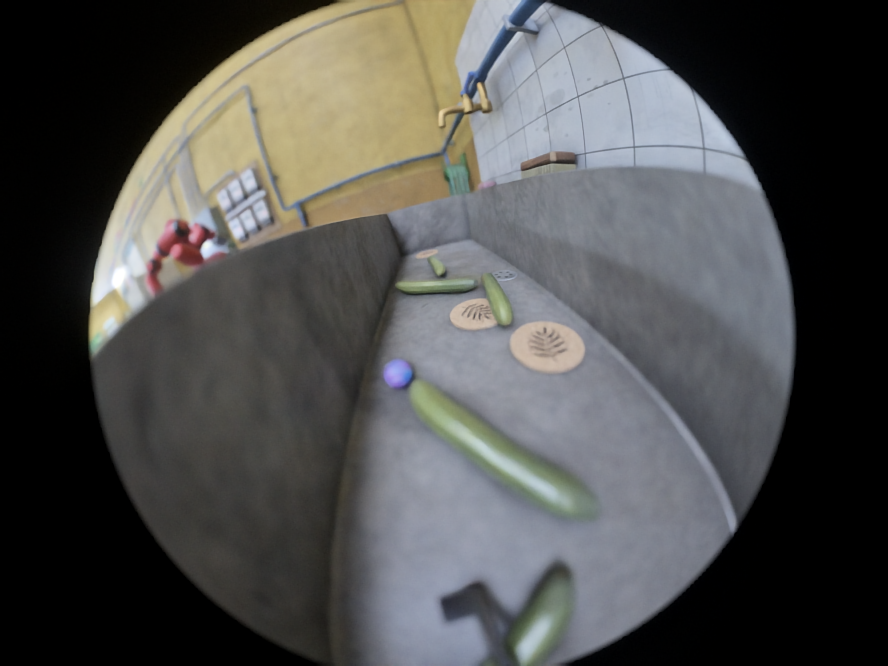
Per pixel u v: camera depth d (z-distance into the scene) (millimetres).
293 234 183
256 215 1173
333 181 1182
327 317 225
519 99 286
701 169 69
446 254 732
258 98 567
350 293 302
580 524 93
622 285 177
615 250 173
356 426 209
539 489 105
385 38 492
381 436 195
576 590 56
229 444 75
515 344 255
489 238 618
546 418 171
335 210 1321
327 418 175
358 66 638
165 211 758
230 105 483
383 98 852
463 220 835
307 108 776
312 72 577
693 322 99
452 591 77
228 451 73
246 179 937
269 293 140
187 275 67
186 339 65
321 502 123
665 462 97
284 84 571
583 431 149
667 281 119
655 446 111
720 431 67
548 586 59
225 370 88
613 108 125
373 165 1163
